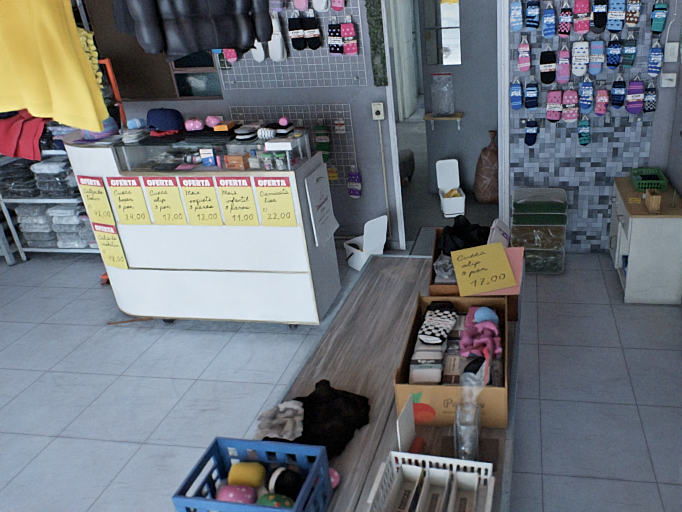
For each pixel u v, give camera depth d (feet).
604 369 9.380
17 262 14.522
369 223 12.267
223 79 12.961
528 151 12.617
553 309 11.174
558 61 11.468
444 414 5.331
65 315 11.899
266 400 9.077
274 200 9.586
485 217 15.775
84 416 8.936
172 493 7.451
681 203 10.855
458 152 17.133
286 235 9.857
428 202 17.104
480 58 15.905
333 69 12.500
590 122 12.160
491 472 4.555
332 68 12.494
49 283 13.322
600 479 7.322
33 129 12.980
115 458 8.075
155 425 8.666
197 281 10.550
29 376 9.982
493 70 15.990
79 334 11.182
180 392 9.368
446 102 16.556
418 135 24.982
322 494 4.487
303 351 10.275
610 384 9.026
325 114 12.957
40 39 3.550
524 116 12.309
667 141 12.109
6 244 14.149
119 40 13.016
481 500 4.582
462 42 15.797
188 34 7.068
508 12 11.481
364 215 13.885
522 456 7.742
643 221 10.515
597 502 7.002
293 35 11.996
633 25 11.076
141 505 7.297
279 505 4.219
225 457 4.746
